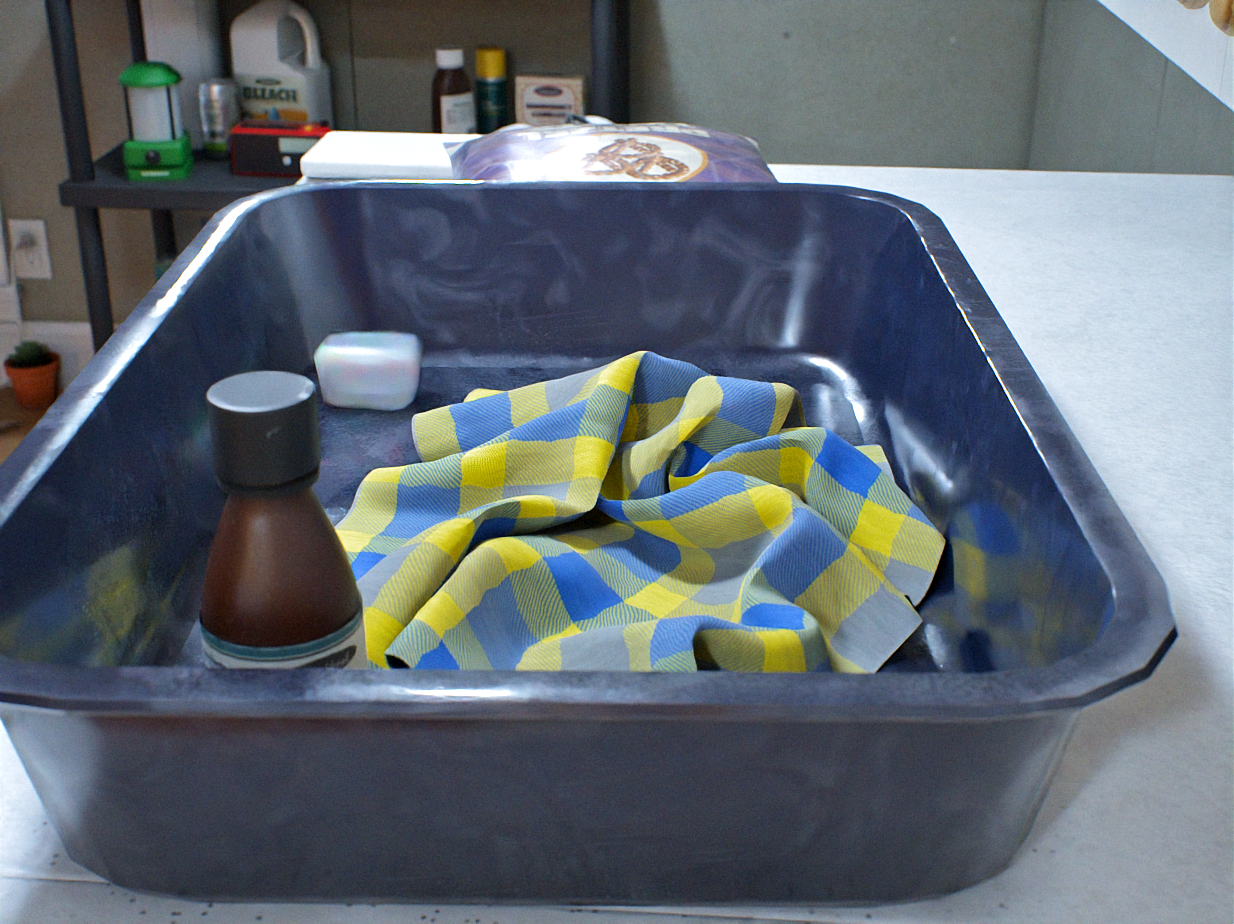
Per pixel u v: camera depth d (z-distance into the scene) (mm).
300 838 356
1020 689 325
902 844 356
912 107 2794
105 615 442
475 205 672
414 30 2803
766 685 325
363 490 556
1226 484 587
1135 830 403
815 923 372
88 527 439
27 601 396
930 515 532
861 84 2784
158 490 495
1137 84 2055
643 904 371
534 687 324
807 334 683
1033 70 2753
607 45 2396
